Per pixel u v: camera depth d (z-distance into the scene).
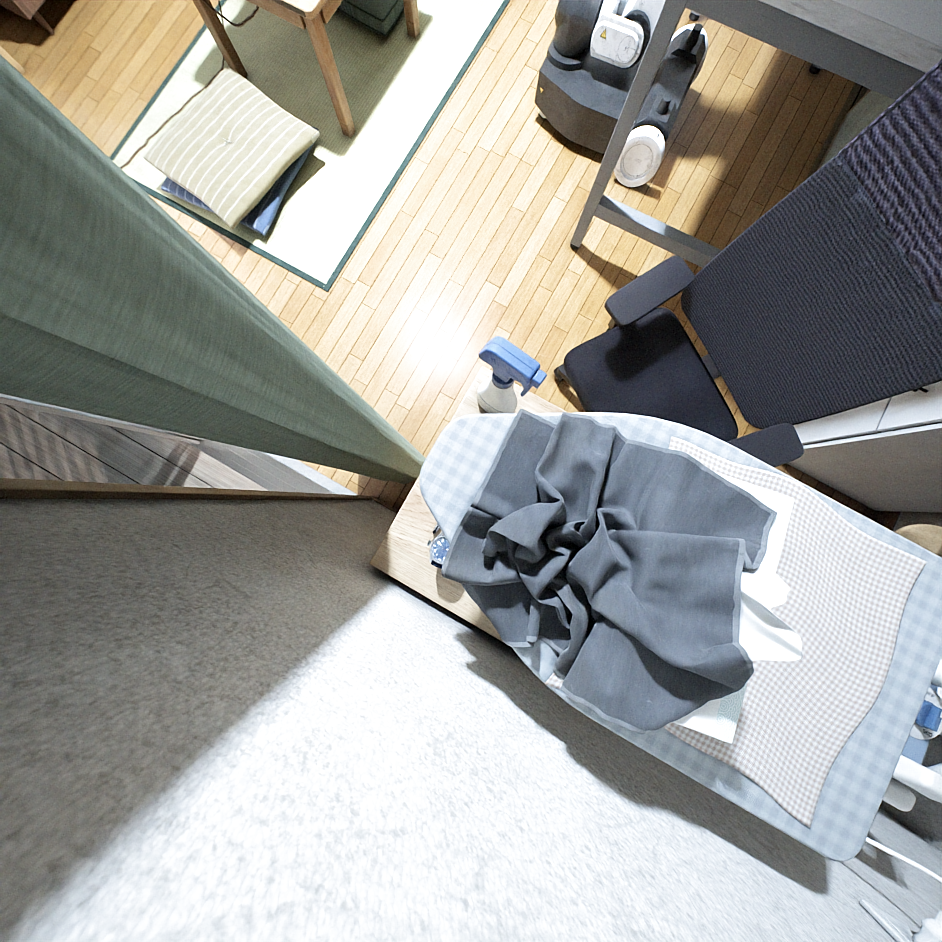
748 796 0.308
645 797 0.347
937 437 0.875
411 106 1.463
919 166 0.468
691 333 1.373
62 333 0.129
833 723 0.313
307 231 1.413
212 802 0.153
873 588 0.324
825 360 0.653
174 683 0.195
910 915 0.416
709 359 0.969
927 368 0.538
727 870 0.306
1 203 0.106
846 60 0.674
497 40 1.495
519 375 0.367
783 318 0.686
